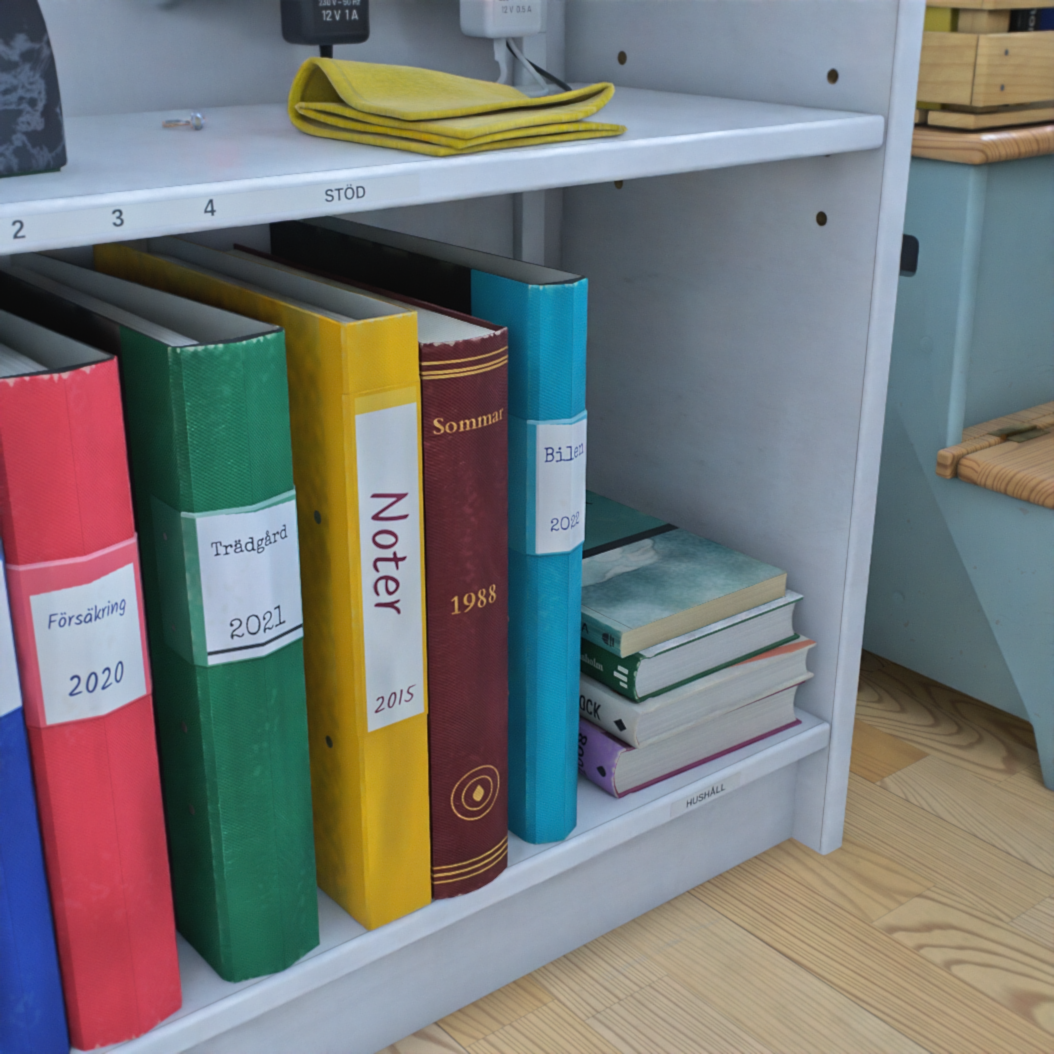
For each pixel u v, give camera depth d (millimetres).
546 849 819
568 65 1005
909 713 1171
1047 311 1132
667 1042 820
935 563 1099
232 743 666
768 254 903
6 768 597
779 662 919
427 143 661
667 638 862
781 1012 843
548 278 745
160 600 663
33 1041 642
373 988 795
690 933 910
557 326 714
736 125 761
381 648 697
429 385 670
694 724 879
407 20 927
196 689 656
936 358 1056
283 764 685
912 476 1097
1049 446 1068
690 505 1011
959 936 908
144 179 581
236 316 648
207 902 706
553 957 884
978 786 1070
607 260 1020
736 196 913
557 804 816
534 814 815
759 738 929
